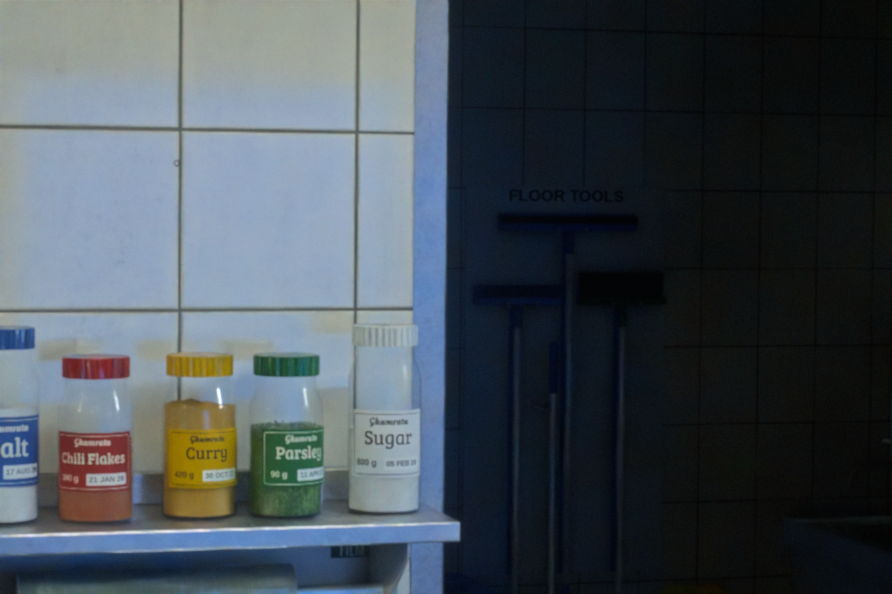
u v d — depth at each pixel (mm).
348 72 2584
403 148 2605
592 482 7282
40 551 2302
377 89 2594
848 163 7483
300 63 2569
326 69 2577
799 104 7428
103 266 2521
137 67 2521
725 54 7353
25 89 2490
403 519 2428
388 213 2603
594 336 7263
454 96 7122
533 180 7202
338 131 2586
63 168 2505
